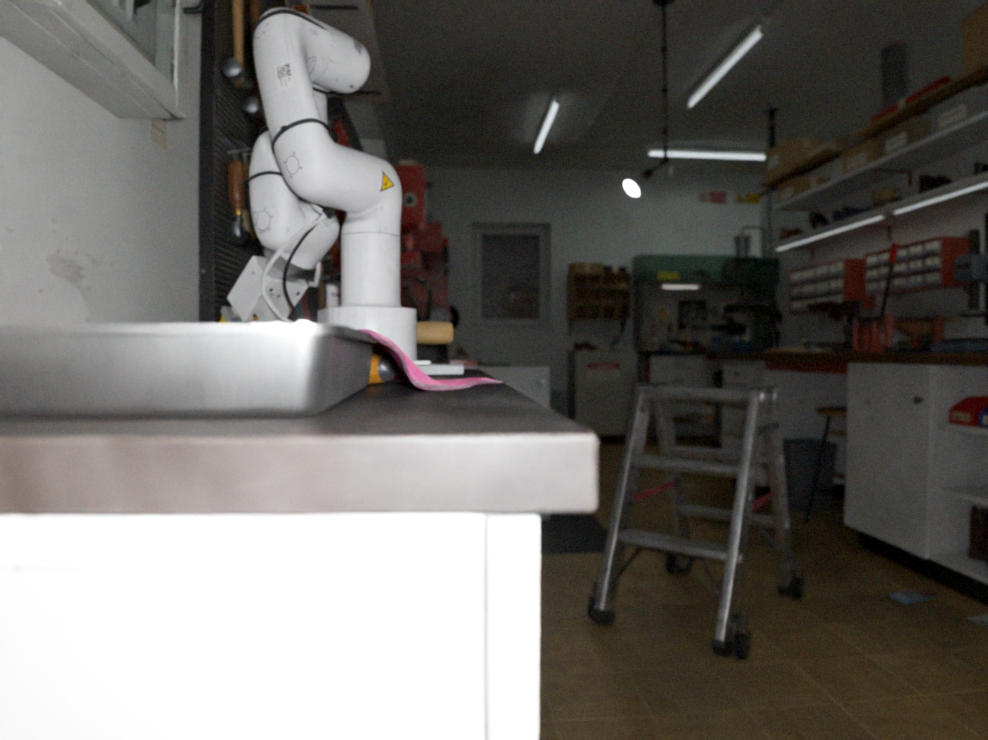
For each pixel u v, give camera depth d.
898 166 3.339
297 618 0.228
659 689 1.723
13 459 0.221
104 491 0.223
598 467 5.165
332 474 0.228
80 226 0.852
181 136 1.181
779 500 2.254
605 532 3.265
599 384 6.439
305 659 0.229
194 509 0.225
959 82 2.946
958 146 2.979
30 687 0.223
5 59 0.687
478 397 0.424
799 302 4.236
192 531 0.225
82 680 0.224
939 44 3.857
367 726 0.231
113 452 0.223
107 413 0.277
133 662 0.225
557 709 1.630
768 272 4.743
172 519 0.225
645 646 1.987
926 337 2.834
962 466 2.443
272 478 0.227
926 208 3.137
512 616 0.235
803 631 2.068
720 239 6.960
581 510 0.234
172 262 1.151
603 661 1.891
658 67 4.324
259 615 0.228
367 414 0.307
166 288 1.126
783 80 4.489
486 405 0.359
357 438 0.228
